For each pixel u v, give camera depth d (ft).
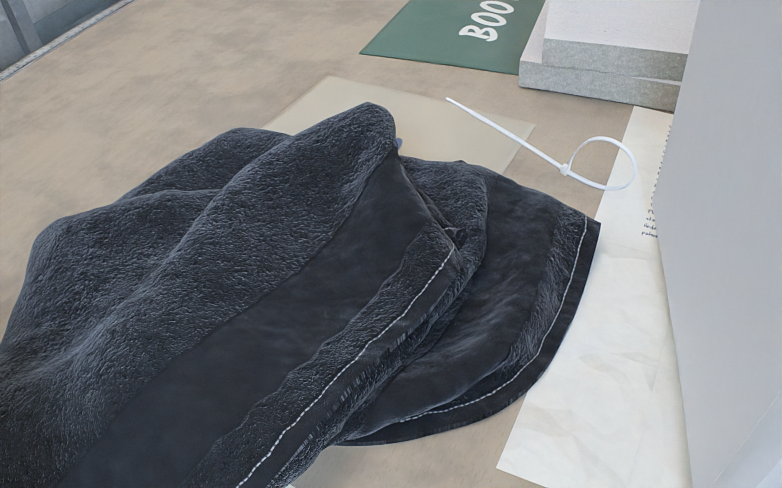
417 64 1.812
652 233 1.229
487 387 0.984
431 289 1.015
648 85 1.523
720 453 0.693
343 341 0.964
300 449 0.839
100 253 1.142
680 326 0.926
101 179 1.521
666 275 1.039
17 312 1.085
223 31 2.120
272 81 1.808
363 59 1.861
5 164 1.626
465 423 0.947
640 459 0.884
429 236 1.059
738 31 0.726
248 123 1.646
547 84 1.633
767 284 0.610
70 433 0.842
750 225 0.670
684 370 0.881
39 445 0.838
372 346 0.943
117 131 1.687
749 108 0.687
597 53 1.515
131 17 2.335
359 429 0.919
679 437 0.903
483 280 1.153
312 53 1.921
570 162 1.353
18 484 0.816
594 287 1.138
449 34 1.941
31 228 1.401
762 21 0.647
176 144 1.604
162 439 0.837
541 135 1.504
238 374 0.903
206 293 0.987
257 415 0.864
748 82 0.691
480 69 1.760
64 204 1.458
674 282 0.983
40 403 0.869
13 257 1.330
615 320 1.078
